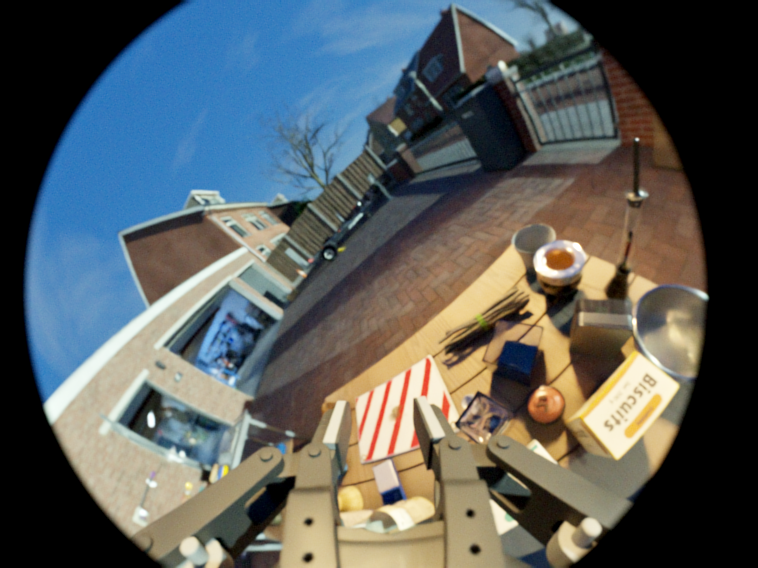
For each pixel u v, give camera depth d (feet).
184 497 3.023
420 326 4.343
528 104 3.388
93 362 3.003
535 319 0.921
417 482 0.787
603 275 0.630
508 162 4.958
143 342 6.016
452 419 0.937
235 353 21.359
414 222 8.665
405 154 13.278
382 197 20.862
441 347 1.387
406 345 1.684
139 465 2.518
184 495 3.032
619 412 0.196
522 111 3.559
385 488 0.823
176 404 13.272
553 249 0.771
